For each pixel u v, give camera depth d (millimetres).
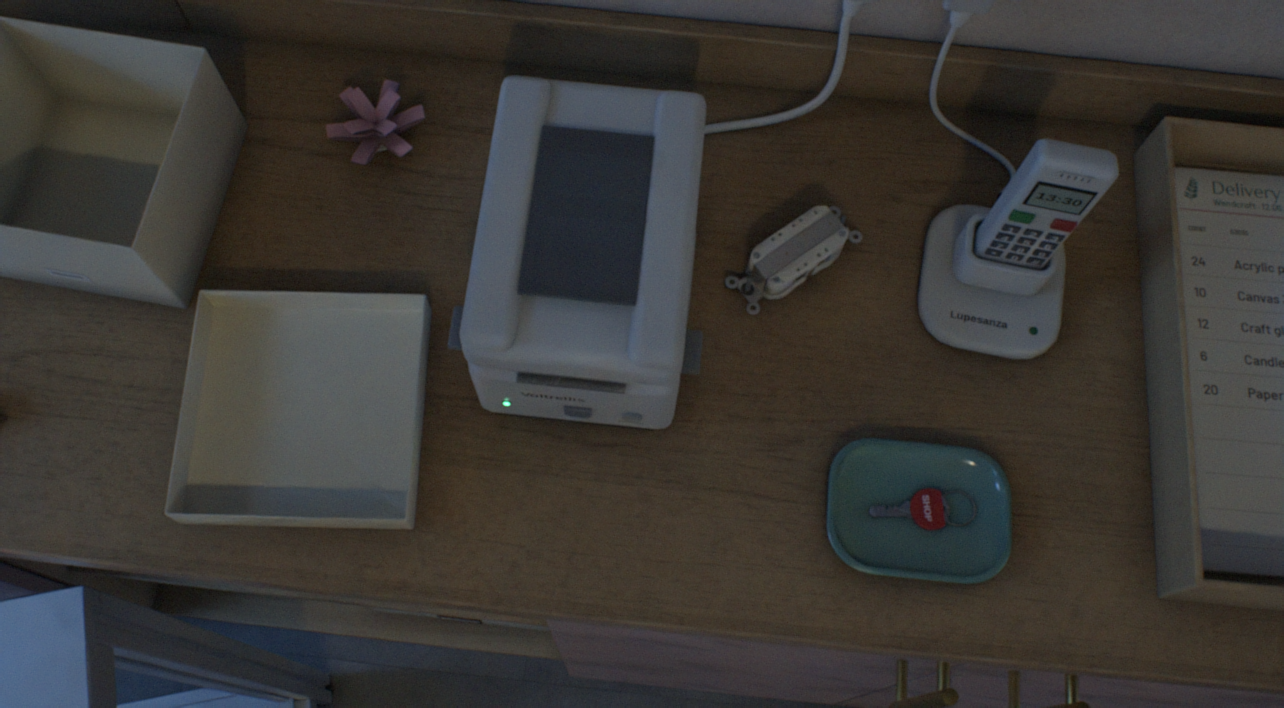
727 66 859
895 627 740
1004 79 837
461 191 847
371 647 1601
